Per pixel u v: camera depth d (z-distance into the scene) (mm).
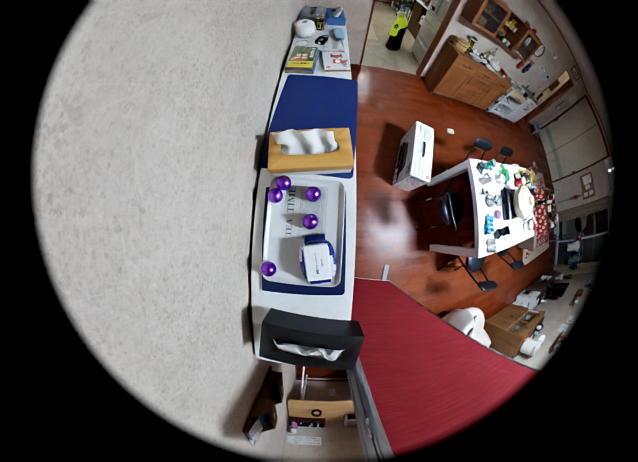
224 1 176
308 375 1029
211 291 236
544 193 1281
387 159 1780
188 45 150
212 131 265
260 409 156
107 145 72
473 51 1330
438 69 1774
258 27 349
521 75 1258
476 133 1950
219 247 291
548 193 1257
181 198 195
